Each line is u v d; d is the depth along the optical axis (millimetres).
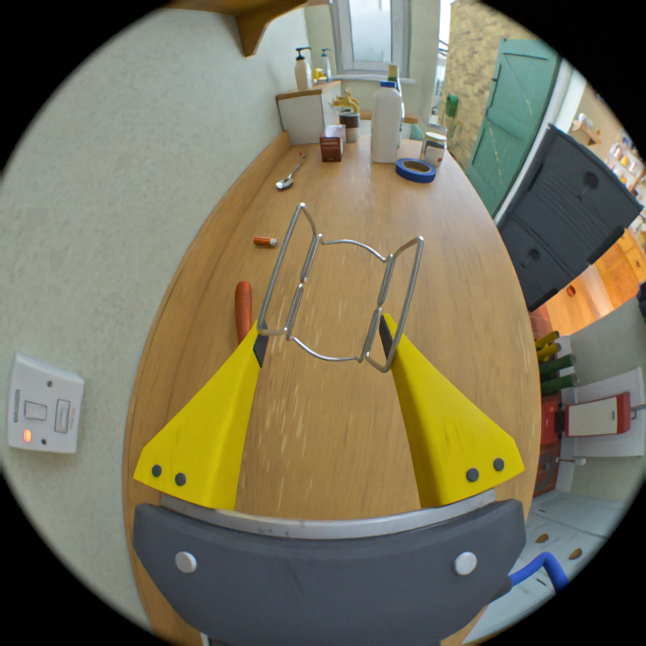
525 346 236
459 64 1001
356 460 211
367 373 253
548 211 465
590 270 1223
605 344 511
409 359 77
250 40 159
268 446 226
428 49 357
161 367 242
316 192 422
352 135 529
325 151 460
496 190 1361
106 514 94
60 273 93
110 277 162
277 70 346
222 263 358
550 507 420
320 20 288
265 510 189
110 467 135
